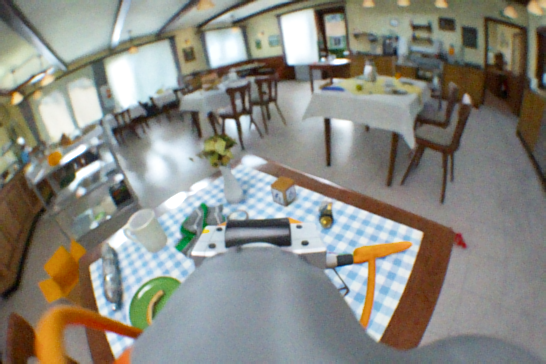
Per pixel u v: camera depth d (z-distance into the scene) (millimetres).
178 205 655
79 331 772
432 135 1340
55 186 3098
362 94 1493
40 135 3596
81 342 705
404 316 267
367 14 4328
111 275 379
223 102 2769
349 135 2641
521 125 1733
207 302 59
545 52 1089
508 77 3164
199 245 153
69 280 1080
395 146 1462
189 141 3419
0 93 1563
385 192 1620
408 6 3444
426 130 1425
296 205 575
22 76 2053
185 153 3000
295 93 5221
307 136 2796
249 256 91
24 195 1802
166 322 51
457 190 1417
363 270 371
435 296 274
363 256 156
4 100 2175
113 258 440
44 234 1709
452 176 1495
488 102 3426
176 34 5816
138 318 315
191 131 3893
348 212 517
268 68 7851
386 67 4303
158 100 4707
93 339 257
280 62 7287
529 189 1065
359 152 2237
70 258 1140
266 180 702
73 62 3727
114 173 1544
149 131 4714
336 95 1577
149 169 2762
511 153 1606
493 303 584
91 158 3465
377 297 315
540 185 1018
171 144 3482
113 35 3229
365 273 364
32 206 1948
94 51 3939
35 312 760
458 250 976
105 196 2314
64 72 3667
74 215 2020
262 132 3170
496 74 3611
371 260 152
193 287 72
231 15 5838
